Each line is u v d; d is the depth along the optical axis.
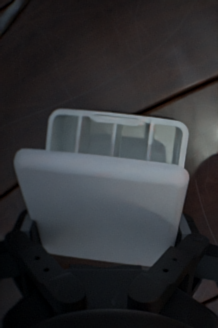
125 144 0.192
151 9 0.171
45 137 0.185
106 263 0.216
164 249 0.174
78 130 0.164
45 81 0.174
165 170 0.132
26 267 0.112
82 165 0.126
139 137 0.192
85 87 0.180
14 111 0.175
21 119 0.178
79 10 0.162
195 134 0.200
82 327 0.068
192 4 0.174
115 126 0.167
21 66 0.167
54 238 0.165
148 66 0.183
